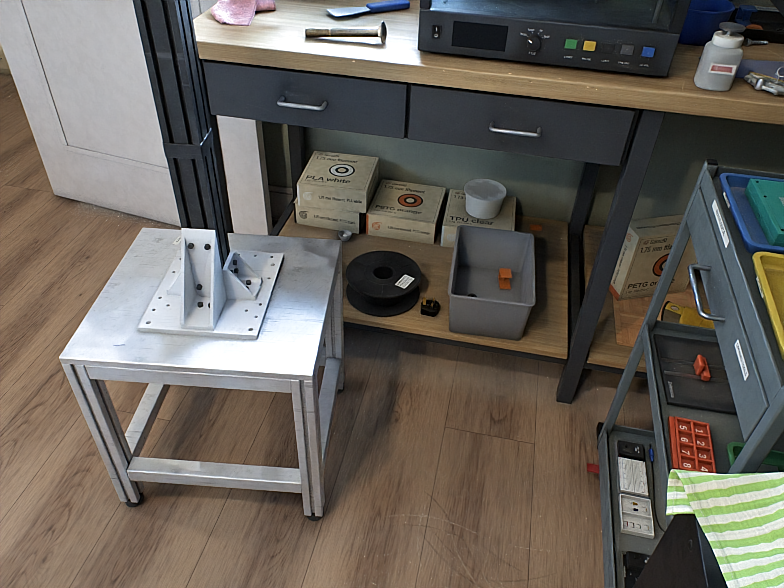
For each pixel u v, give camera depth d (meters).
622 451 1.366
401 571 1.325
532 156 1.948
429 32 1.192
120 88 1.959
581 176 1.914
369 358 1.790
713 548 0.567
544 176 1.981
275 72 1.262
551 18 1.149
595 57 1.158
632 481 1.316
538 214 2.069
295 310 1.228
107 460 1.304
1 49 3.122
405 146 2.017
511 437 1.596
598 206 2.006
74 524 1.381
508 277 1.747
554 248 1.919
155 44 0.925
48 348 1.780
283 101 1.297
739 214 0.892
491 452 1.560
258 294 1.245
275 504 1.433
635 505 1.284
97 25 1.848
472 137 1.260
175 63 0.951
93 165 2.204
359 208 1.893
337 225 1.944
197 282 1.200
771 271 0.820
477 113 1.227
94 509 1.410
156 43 0.924
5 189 2.404
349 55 1.210
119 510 1.410
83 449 1.529
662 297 1.165
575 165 1.937
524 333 1.629
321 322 1.204
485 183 1.916
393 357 1.796
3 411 1.608
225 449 1.542
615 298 1.745
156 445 1.544
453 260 1.642
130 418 1.604
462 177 2.043
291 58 1.227
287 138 2.088
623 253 1.679
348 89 1.252
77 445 1.537
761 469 0.978
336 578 1.309
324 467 1.387
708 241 0.931
